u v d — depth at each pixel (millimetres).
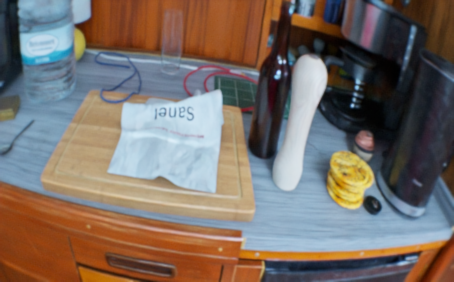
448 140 438
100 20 907
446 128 428
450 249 502
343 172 510
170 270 515
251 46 945
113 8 877
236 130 639
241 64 968
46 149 523
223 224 467
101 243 450
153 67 882
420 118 466
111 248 479
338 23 1070
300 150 518
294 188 558
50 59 606
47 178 436
